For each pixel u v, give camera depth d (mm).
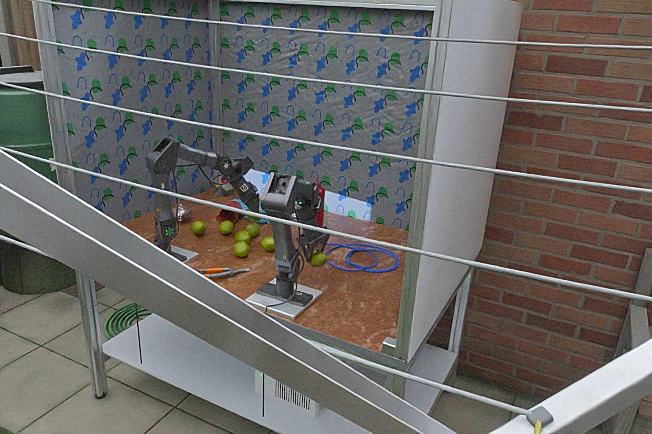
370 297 1850
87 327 2264
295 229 2388
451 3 1168
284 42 2451
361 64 2308
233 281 1907
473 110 1565
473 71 1459
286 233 1653
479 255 2442
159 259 235
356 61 2314
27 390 2417
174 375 2208
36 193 209
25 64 3528
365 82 2324
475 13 1343
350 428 1977
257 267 2019
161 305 212
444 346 2676
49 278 3202
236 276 1944
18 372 2529
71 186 2033
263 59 2531
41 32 1821
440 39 680
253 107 2642
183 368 2254
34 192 209
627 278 2180
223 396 2105
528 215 2285
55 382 2477
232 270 1961
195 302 216
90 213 218
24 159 2906
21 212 183
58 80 1889
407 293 1455
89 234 221
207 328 222
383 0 1235
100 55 2067
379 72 2280
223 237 2265
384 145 2373
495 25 1586
